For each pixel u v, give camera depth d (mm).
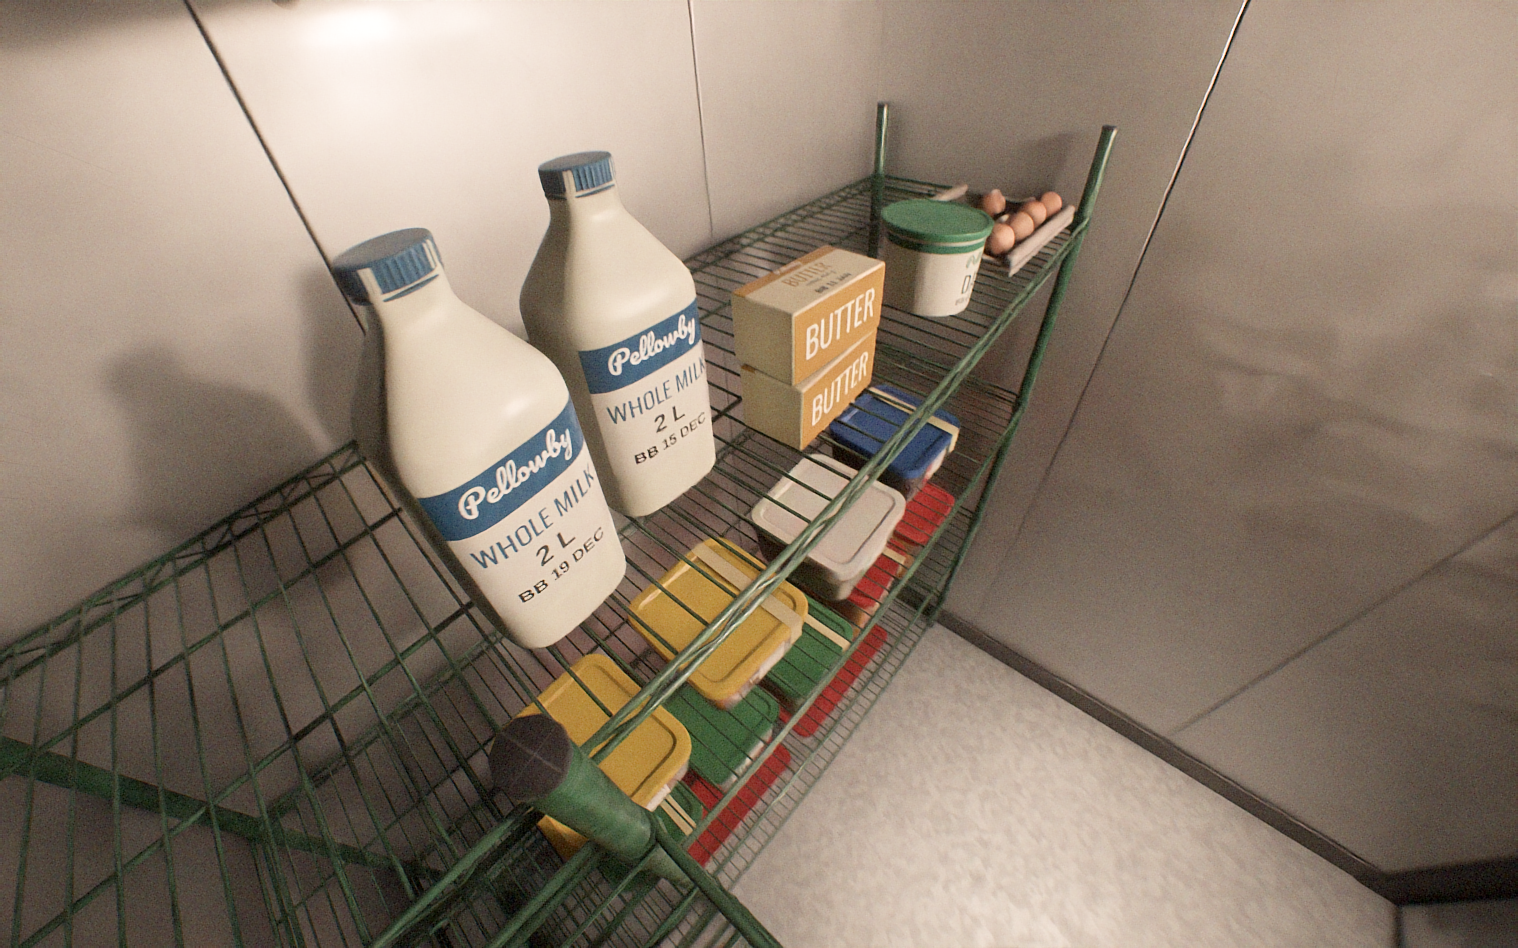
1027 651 1568
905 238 542
